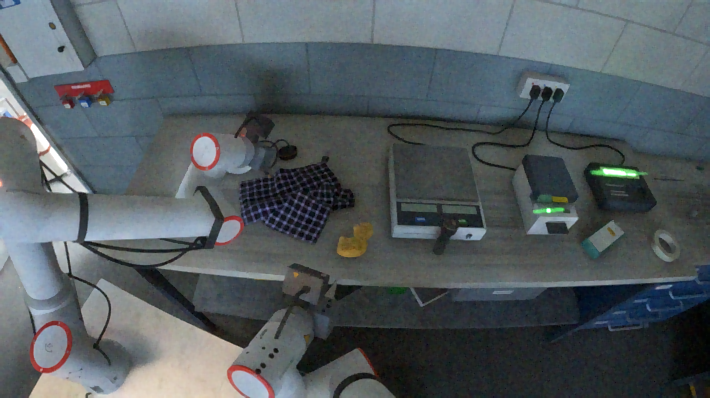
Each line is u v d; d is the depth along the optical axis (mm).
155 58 1020
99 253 498
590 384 1387
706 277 975
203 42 977
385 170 1031
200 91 1136
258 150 809
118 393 685
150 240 881
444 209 867
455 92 1083
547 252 853
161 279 1113
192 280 1780
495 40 912
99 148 1395
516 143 1113
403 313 1380
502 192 980
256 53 1010
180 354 757
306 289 516
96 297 835
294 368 474
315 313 552
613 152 1101
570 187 833
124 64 1035
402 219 850
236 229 687
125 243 874
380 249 869
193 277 1791
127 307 823
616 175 948
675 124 1044
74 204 424
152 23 915
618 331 1540
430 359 1530
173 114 1225
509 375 1458
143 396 687
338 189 966
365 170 1031
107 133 1315
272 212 929
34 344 549
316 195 955
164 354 754
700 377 1160
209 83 1107
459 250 864
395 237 879
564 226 826
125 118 1244
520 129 1160
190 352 761
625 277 793
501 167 1038
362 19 904
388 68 1033
